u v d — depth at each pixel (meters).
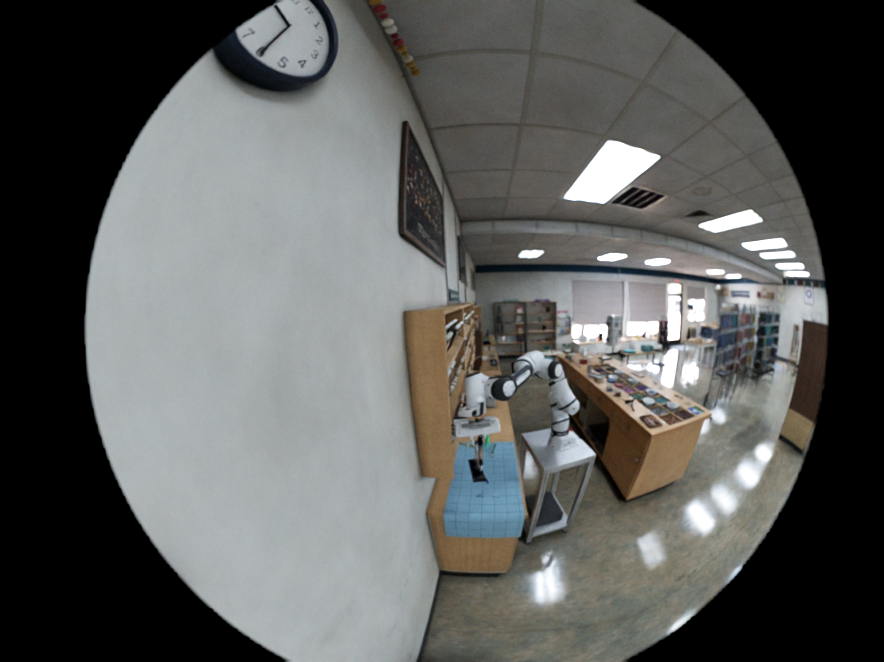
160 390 0.075
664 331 4.721
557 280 7.111
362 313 0.530
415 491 0.803
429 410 0.859
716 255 2.381
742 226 1.111
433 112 0.938
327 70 0.182
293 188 0.265
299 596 0.116
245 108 0.104
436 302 1.406
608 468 1.783
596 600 0.503
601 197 1.953
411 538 0.666
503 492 1.018
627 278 6.735
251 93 0.095
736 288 4.546
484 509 0.905
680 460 1.207
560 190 1.951
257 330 0.229
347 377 0.453
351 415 0.451
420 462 0.899
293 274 0.299
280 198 0.243
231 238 0.172
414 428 0.878
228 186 0.144
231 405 0.173
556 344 7.061
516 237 3.213
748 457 0.731
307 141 0.261
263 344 0.239
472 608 0.690
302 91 0.188
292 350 0.298
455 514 0.882
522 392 4.544
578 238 3.054
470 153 1.412
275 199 0.233
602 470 1.936
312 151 0.283
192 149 0.063
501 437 1.580
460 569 0.975
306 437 0.302
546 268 7.110
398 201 0.749
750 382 2.081
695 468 1.274
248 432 0.190
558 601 0.619
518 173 1.701
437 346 0.823
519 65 0.540
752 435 0.945
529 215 2.778
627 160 1.157
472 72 0.618
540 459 1.235
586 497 1.618
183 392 0.106
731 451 1.069
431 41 0.403
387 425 0.631
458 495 1.022
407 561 0.574
